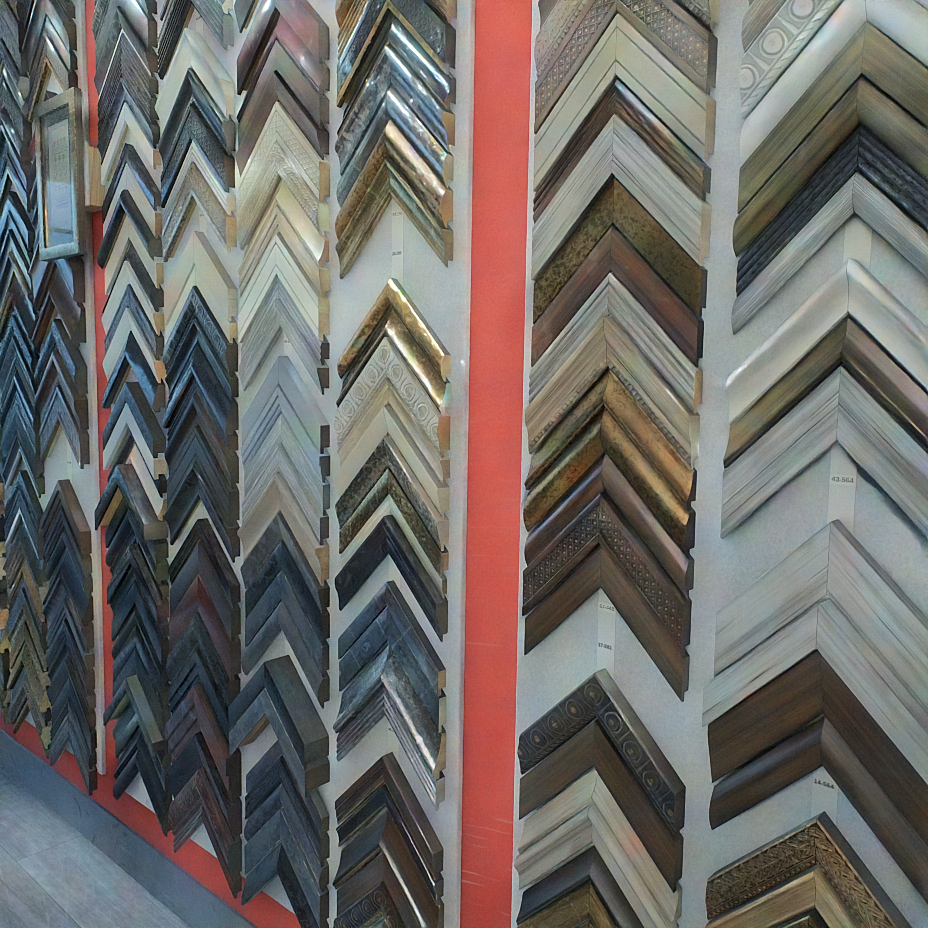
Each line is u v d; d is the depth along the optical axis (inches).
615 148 36.48
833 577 31.37
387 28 46.16
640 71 35.46
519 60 41.39
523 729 43.21
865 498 31.32
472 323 44.49
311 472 52.81
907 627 29.78
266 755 58.07
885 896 31.50
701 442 35.60
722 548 35.25
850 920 31.81
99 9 66.86
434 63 43.95
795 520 33.12
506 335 42.98
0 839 81.38
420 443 46.11
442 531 45.48
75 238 68.90
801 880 32.93
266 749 59.26
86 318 74.27
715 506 35.35
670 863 36.90
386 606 49.05
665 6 34.58
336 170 50.42
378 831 50.47
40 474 82.47
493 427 43.94
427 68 44.06
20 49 78.07
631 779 37.99
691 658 36.53
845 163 30.38
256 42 53.57
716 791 35.25
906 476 29.53
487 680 45.32
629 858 38.25
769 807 34.58
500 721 44.87
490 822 45.81
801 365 32.17
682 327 35.16
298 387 53.06
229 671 60.20
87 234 73.17
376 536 48.50
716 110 34.29
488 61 42.70
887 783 30.65
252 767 60.61
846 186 30.43
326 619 53.21
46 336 79.46
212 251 59.59
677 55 34.34
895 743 29.25
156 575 66.22
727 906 35.25
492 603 44.74
